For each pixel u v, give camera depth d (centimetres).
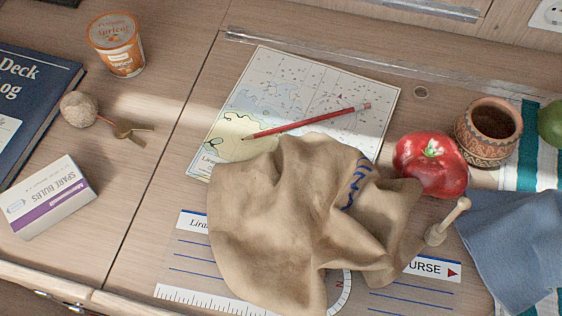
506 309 47.6
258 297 46.3
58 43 67.4
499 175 56.4
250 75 63.4
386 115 60.2
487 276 49.1
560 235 48.6
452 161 51.0
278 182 55.0
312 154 53.4
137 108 61.7
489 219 52.3
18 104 60.0
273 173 54.1
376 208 48.1
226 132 59.1
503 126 57.9
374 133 58.8
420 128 59.8
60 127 60.4
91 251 52.4
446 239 52.7
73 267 51.5
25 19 69.8
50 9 70.7
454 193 51.4
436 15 65.5
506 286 49.0
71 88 62.7
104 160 58.0
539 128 56.4
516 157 57.5
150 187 56.1
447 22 66.2
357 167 50.3
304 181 51.9
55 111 60.9
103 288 50.4
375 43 66.8
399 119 60.5
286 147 54.4
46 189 52.8
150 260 51.8
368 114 60.2
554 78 63.5
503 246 49.7
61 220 54.2
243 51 66.3
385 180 52.5
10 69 62.8
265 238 52.0
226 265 49.2
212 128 59.4
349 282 50.0
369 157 57.0
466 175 51.2
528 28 63.3
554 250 47.9
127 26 59.7
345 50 66.1
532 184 55.7
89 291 48.3
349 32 67.8
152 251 52.3
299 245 51.1
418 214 54.2
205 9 70.3
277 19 69.2
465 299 49.5
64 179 53.4
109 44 58.2
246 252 50.6
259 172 53.5
